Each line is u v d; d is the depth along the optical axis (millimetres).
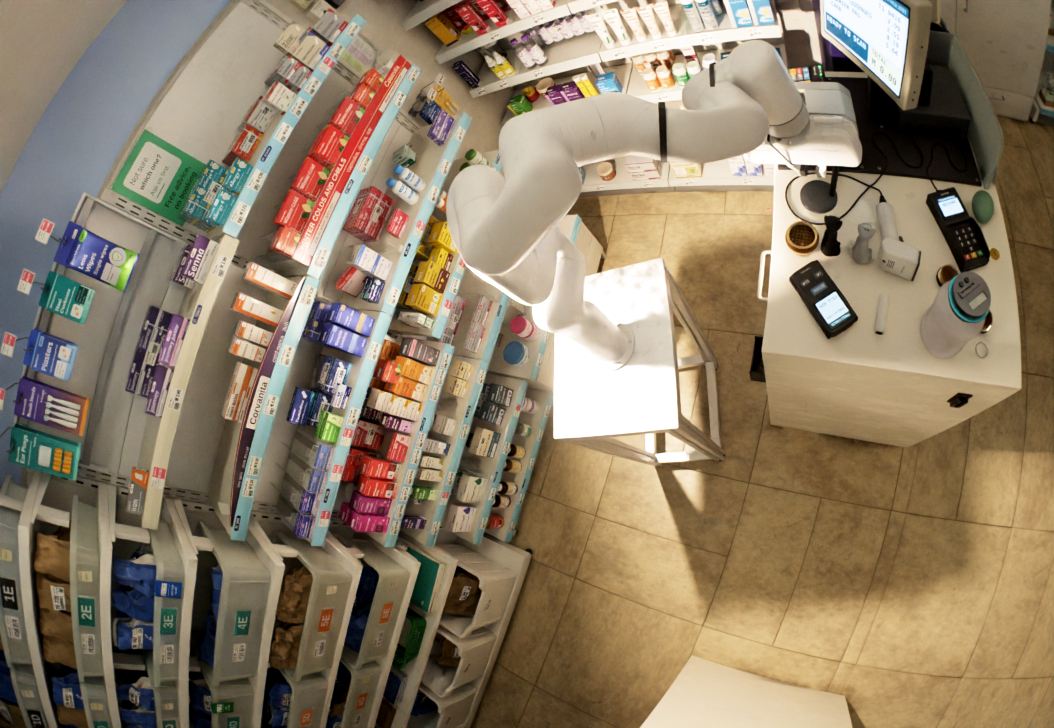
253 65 1008
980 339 485
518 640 1788
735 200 1874
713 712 906
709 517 1530
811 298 714
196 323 820
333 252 1378
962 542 862
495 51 1505
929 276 581
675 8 1195
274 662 934
